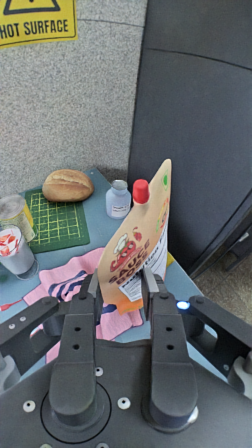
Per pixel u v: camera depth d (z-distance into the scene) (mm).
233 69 238
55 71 353
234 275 1200
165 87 391
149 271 124
